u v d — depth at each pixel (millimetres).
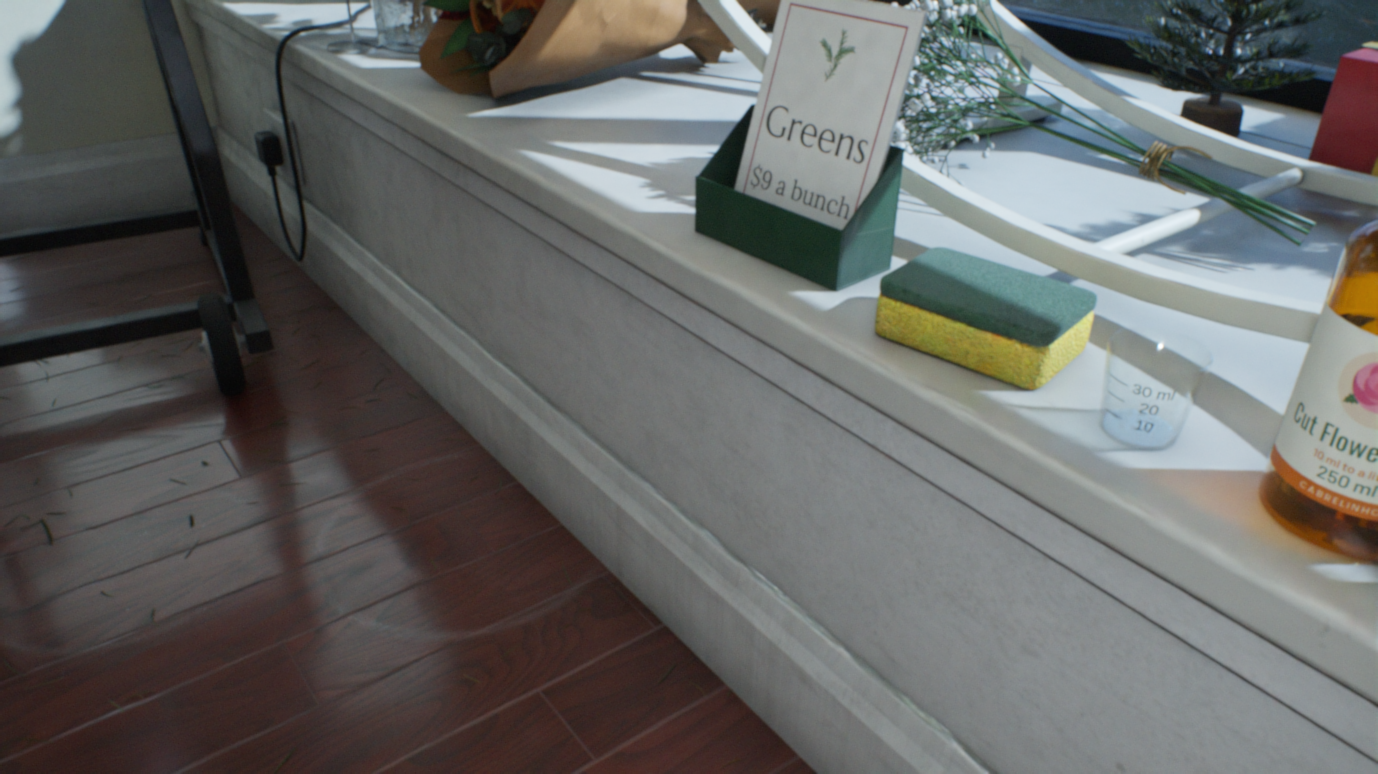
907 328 528
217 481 976
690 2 996
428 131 889
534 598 844
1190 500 422
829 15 599
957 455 492
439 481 982
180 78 1038
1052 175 777
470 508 947
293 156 1188
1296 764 419
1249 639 408
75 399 1100
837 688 652
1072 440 459
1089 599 480
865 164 587
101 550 887
